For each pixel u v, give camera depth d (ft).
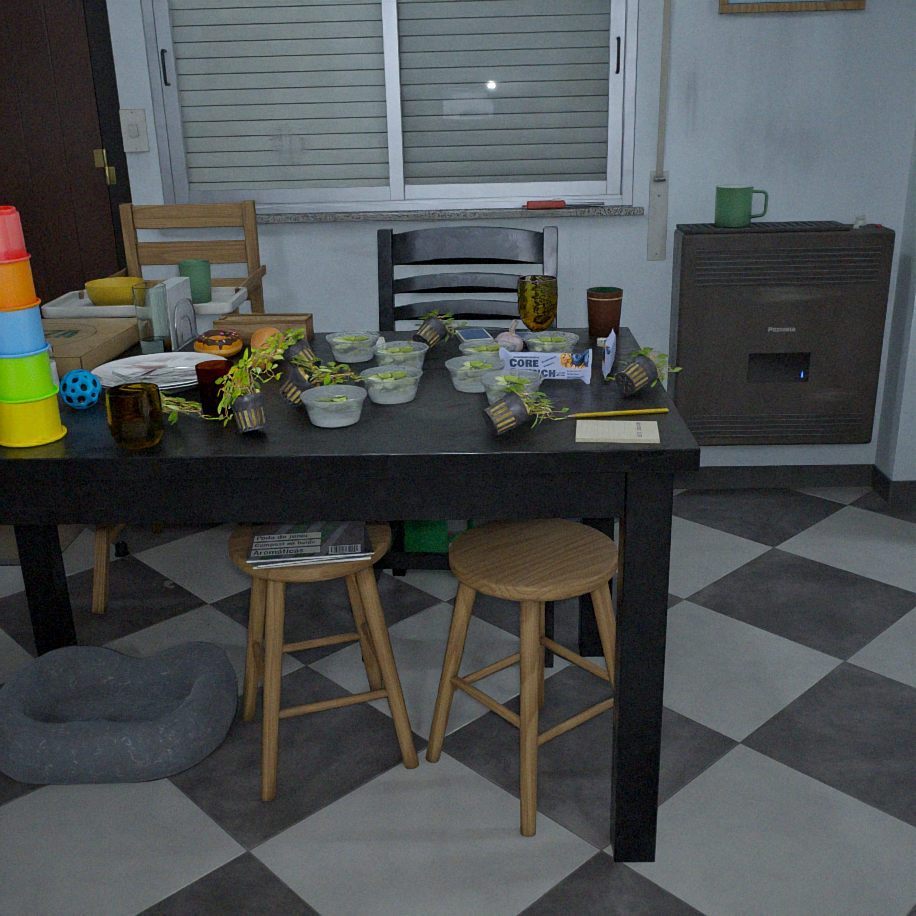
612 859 5.709
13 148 9.942
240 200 10.097
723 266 9.592
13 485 5.035
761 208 9.944
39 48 9.627
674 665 7.604
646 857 5.668
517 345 6.475
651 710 5.348
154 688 7.235
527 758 5.809
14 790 6.413
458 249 8.207
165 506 5.051
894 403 10.236
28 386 4.951
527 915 5.337
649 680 5.288
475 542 6.123
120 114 9.781
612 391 5.683
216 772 6.534
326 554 5.900
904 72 9.495
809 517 10.127
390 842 5.884
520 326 10.400
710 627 8.123
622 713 5.359
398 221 10.078
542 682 6.978
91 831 6.035
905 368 9.951
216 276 10.310
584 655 7.748
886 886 5.465
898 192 9.859
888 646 7.781
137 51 9.612
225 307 7.337
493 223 10.060
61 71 9.691
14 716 6.494
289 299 10.370
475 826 5.993
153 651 7.988
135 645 8.082
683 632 8.060
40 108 9.810
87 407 5.624
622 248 10.109
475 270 10.221
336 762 6.602
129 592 8.956
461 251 8.207
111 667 7.280
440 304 8.299
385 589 8.889
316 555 5.891
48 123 9.854
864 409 10.023
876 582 8.778
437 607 8.554
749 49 9.465
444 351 6.657
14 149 9.945
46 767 6.320
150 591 8.964
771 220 9.980
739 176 9.848
